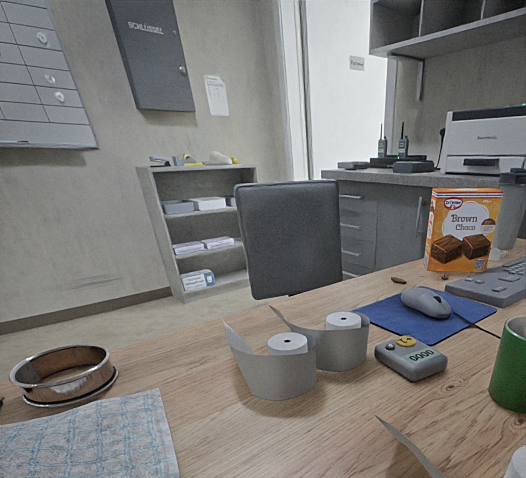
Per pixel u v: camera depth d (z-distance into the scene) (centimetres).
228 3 236.5
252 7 245.8
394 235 175.8
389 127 208.1
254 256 139.3
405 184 155.7
